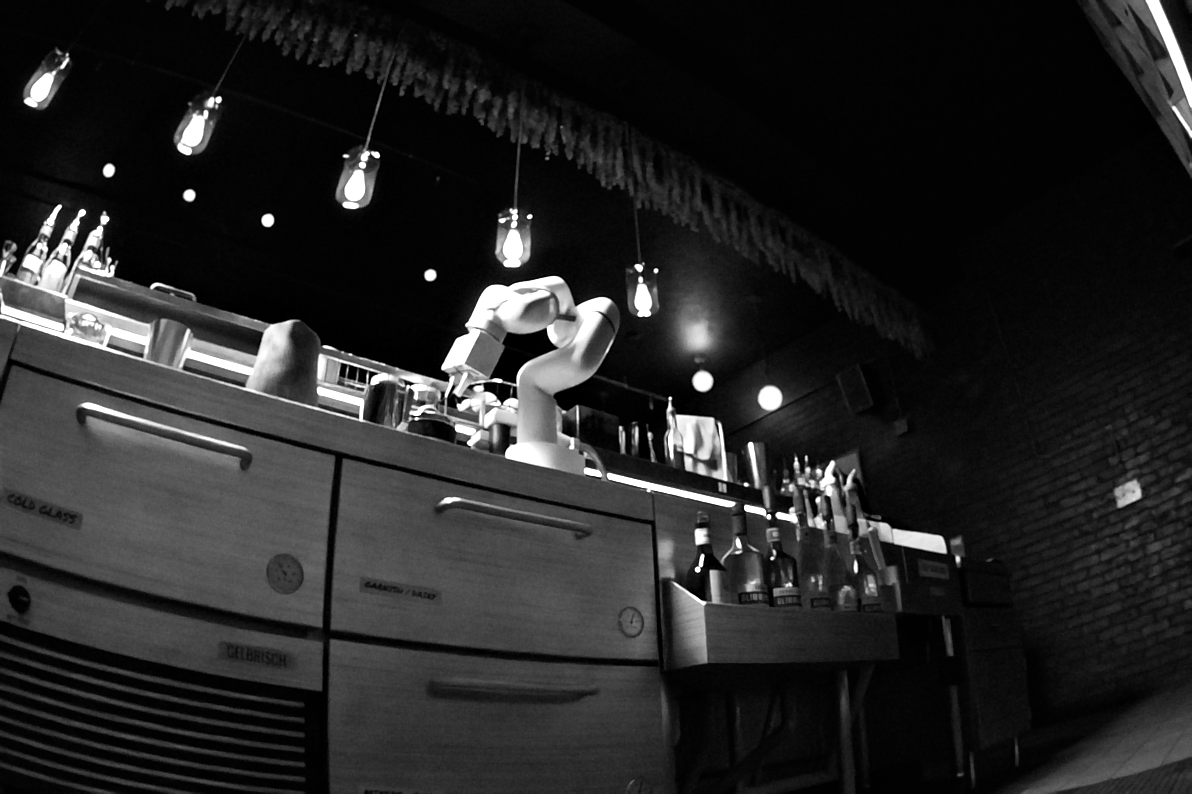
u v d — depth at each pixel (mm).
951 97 3777
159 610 792
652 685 1203
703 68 3525
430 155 4193
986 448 4582
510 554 1136
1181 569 3155
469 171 4352
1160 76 1621
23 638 616
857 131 4102
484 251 5087
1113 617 3470
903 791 2199
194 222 4439
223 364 1276
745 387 6728
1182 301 3465
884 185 4543
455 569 1065
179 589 787
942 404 4969
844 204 4301
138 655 714
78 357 787
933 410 5026
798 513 1550
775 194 4228
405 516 1047
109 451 784
